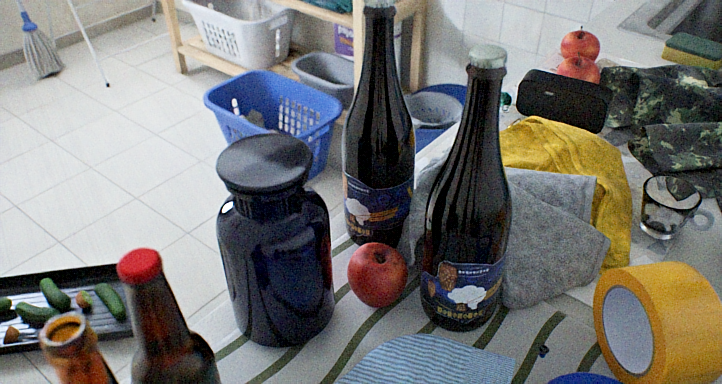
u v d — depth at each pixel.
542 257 0.672
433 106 2.312
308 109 2.421
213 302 1.872
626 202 0.755
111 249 2.056
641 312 0.609
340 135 2.598
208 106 2.292
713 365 0.522
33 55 2.920
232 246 0.542
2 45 3.031
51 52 2.981
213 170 2.404
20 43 3.094
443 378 0.587
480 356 0.607
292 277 0.556
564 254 0.676
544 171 0.789
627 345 0.597
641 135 0.893
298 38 2.962
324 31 2.823
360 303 0.666
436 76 2.527
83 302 1.827
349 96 2.440
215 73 3.039
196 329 0.640
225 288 1.917
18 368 1.687
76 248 2.060
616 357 0.586
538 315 0.652
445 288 0.593
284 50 2.808
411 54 2.498
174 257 2.025
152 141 2.566
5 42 3.036
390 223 0.696
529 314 0.653
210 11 2.661
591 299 0.669
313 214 0.558
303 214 0.552
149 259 0.386
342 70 2.585
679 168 0.829
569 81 0.913
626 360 0.583
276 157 0.536
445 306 0.607
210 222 2.162
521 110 0.966
